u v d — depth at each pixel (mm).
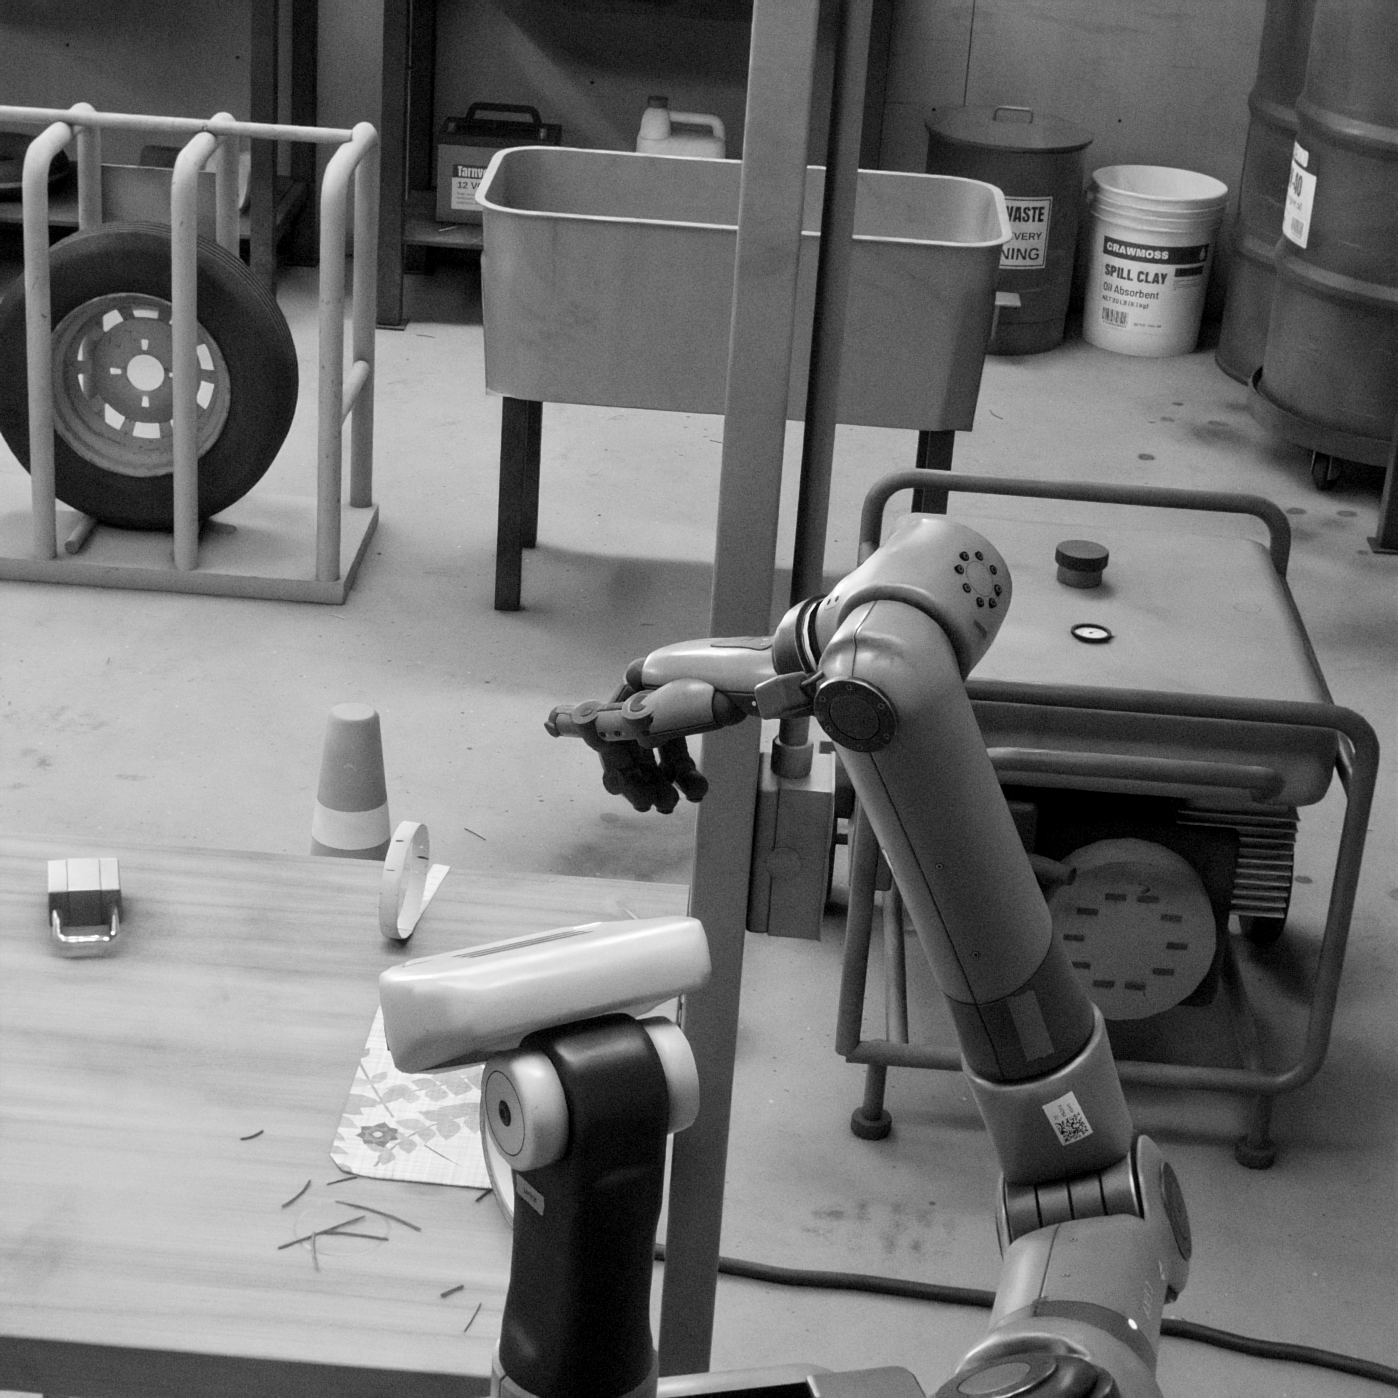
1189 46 6480
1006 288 6305
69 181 6464
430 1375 1578
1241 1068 3613
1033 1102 1476
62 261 4735
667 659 1529
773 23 1527
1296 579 5212
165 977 1949
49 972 1944
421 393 5866
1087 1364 1253
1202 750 3197
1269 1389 3012
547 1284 1077
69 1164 1736
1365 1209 3336
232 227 4929
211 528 4987
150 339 4860
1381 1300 3171
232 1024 1898
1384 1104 3555
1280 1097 3555
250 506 5097
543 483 5420
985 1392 1237
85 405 4911
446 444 5588
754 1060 3557
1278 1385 3019
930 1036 3638
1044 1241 1434
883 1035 3633
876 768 1394
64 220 6160
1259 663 3329
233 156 4880
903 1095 3504
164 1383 1589
